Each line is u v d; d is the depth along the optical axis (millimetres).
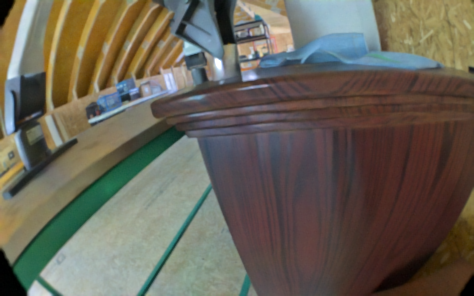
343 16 339
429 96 101
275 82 135
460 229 160
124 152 160
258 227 244
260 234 250
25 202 64
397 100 116
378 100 122
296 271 279
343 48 264
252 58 3782
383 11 502
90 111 2646
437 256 220
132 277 666
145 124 215
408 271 218
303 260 257
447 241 200
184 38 218
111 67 3357
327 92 126
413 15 310
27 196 73
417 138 133
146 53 4167
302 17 392
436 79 86
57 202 80
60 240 72
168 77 5553
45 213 66
